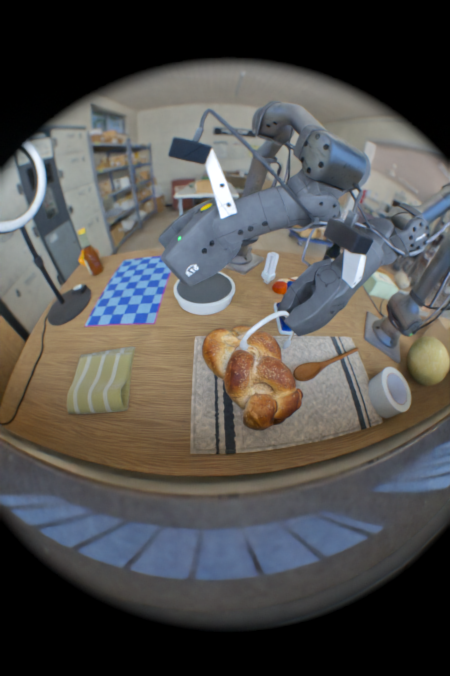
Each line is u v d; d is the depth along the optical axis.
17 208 0.467
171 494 0.093
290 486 0.101
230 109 1.807
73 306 0.424
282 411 0.269
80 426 0.261
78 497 0.069
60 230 1.002
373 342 0.418
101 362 0.342
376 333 0.428
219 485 0.233
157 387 0.329
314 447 0.276
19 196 0.433
